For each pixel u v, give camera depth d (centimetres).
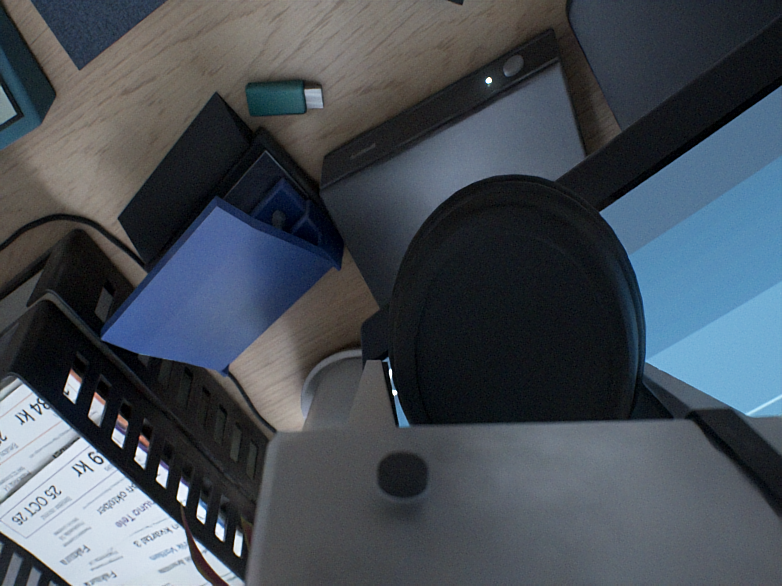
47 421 58.1
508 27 47.0
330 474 8.1
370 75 49.2
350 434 8.9
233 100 50.6
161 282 48.5
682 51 46.2
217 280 49.8
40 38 48.4
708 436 9.0
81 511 64.9
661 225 33.8
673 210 33.6
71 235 56.6
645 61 46.7
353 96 50.2
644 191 35.1
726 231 31.5
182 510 52.9
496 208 16.2
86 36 47.9
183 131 52.2
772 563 6.7
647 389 17.4
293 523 7.2
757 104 32.6
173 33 48.0
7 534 67.5
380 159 48.2
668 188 34.2
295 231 52.6
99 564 70.4
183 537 67.1
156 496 55.6
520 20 46.8
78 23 47.4
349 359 63.9
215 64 49.1
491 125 46.2
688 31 45.4
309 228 52.4
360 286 60.1
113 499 63.6
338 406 59.2
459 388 17.1
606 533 7.2
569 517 7.4
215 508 61.3
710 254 31.6
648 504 7.6
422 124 47.9
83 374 56.7
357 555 6.8
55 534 67.3
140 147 53.1
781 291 28.9
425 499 7.7
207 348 56.4
